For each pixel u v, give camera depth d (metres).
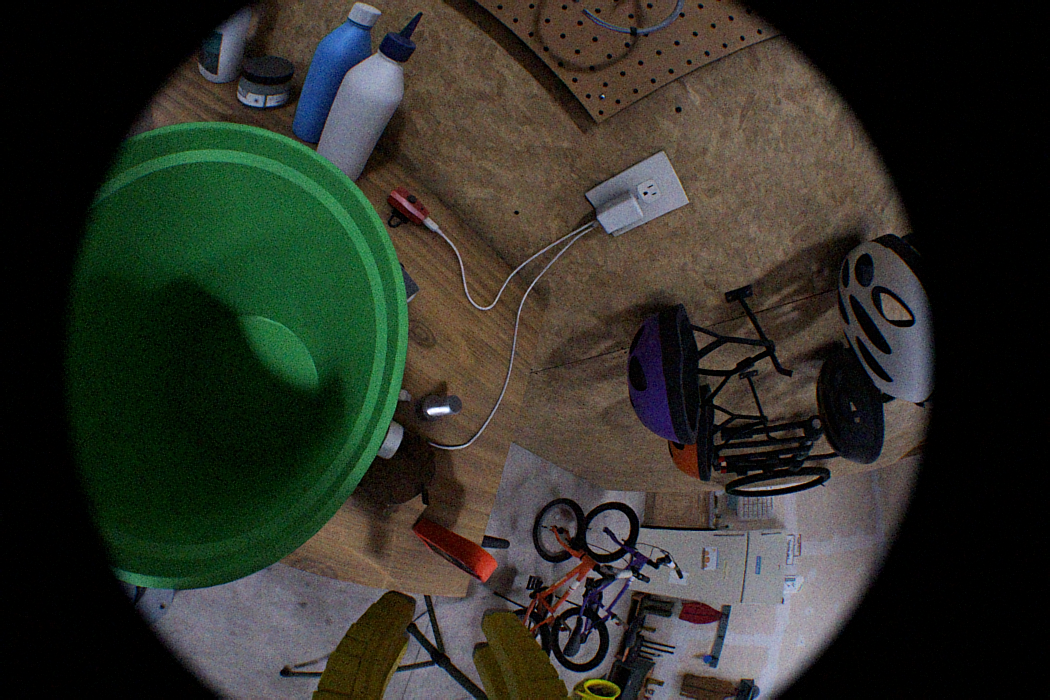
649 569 2.161
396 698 0.628
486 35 0.177
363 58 0.167
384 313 0.106
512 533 1.396
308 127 0.225
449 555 0.214
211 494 0.082
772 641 0.981
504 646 0.092
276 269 0.141
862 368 0.172
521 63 0.203
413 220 0.335
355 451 0.084
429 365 0.327
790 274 0.285
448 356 0.350
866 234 0.147
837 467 0.730
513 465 1.526
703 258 0.348
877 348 0.128
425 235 0.365
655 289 0.437
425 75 0.231
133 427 0.062
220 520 0.061
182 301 0.109
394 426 0.105
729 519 2.303
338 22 0.149
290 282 0.153
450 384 0.342
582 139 0.272
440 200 0.412
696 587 1.690
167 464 0.077
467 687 0.471
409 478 0.222
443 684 0.799
